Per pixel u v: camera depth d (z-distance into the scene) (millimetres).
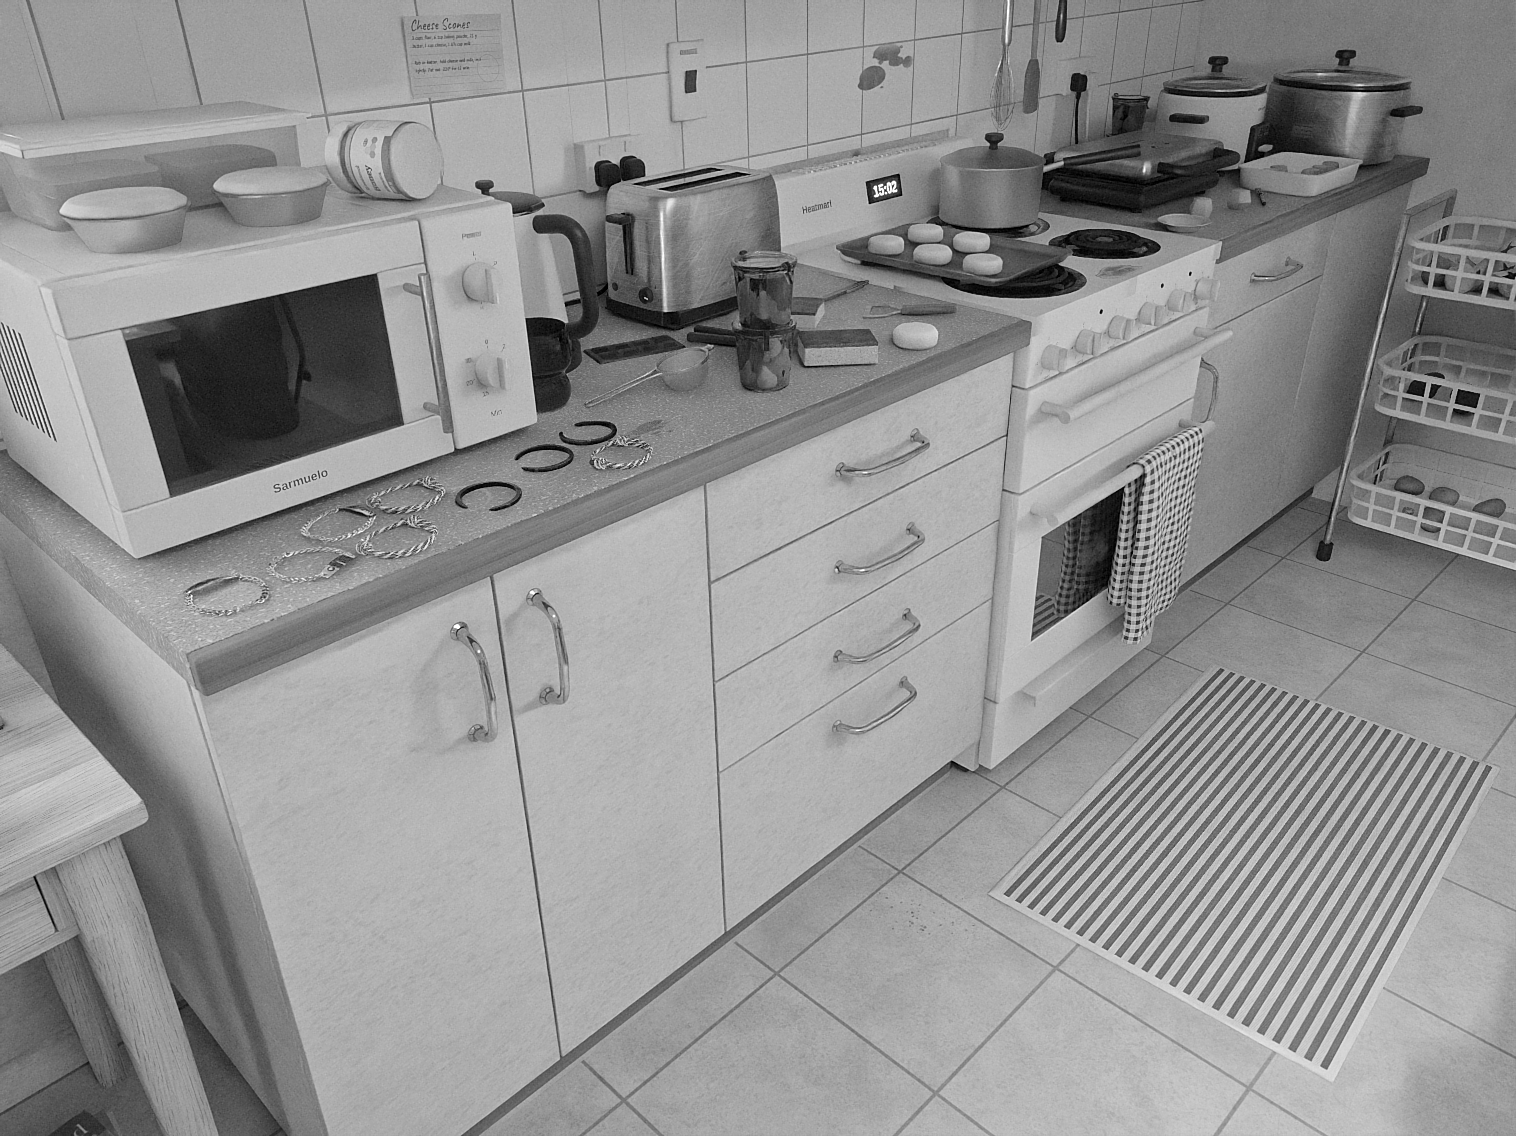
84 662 1313
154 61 1370
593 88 1801
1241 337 2404
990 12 2422
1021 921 1921
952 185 2194
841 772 1837
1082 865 2022
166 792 1257
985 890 1983
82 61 1321
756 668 1591
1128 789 2194
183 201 1112
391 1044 1330
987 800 2183
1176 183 2399
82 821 1056
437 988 1353
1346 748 2291
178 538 1136
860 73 2207
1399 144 2826
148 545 1117
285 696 1087
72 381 1044
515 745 1323
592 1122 1616
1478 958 1845
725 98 1993
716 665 1526
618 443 1363
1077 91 2660
